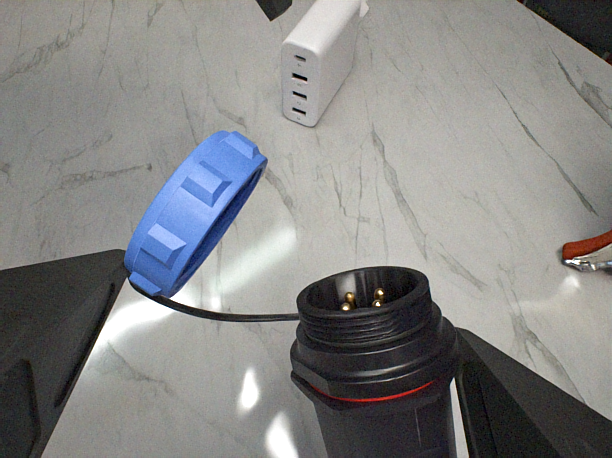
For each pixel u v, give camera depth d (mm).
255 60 390
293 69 308
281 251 296
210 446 238
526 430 87
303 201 316
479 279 287
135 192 319
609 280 287
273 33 408
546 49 399
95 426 242
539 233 304
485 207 315
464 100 367
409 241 301
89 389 252
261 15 421
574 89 374
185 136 346
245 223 307
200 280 285
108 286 99
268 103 364
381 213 312
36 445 80
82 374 256
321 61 294
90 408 247
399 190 321
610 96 370
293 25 414
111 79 377
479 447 102
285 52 299
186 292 281
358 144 343
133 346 264
